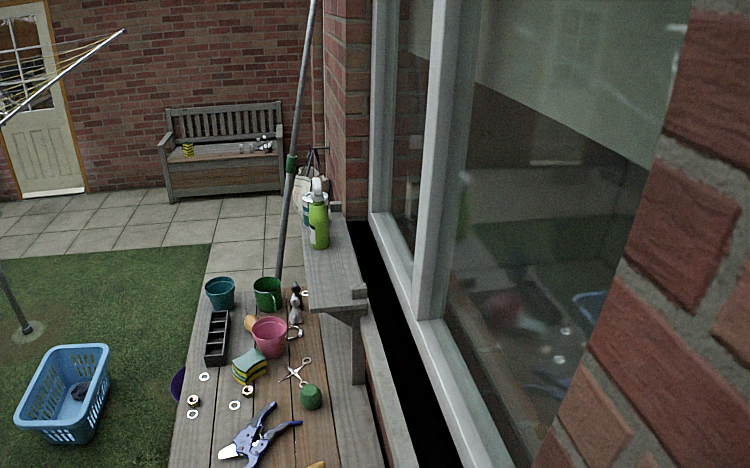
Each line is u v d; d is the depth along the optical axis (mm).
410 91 1362
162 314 2745
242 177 4198
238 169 4149
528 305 1945
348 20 1216
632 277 226
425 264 930
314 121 2952
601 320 255
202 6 3743
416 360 983
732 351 161
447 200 859
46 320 2609
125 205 4162
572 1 505
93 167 4293
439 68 724
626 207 2068
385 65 1248
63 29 3543
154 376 2278
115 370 2289
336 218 1460
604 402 252
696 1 161
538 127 1839
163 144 3863
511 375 941
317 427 1116
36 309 2698
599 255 2311
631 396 228
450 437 801
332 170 1914
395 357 991
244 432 1063
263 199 4307
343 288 1123
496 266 2198
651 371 212
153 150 4350
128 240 3561
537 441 786
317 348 1379
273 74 4211
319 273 1179
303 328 1460
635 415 224
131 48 3791
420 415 848
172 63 3953
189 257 3354
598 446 257
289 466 1010
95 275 3092
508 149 1868
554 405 1445
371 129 1369
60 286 2947
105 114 4050
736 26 144
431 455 767
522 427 817
